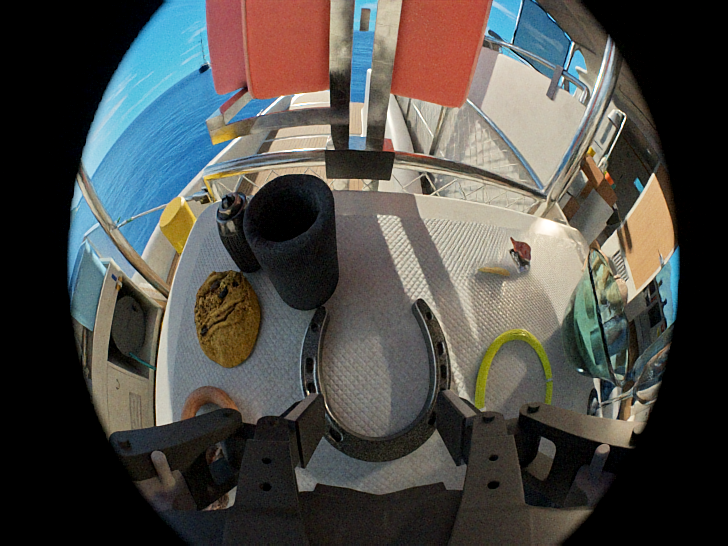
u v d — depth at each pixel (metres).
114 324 0.232
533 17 0.576
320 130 2.927
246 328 0.133
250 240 0.093
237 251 0.134
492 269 0.191
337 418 0.118
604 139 1.006
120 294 0.347
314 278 0.124
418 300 0.162
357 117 3.293
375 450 0.104
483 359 0.146
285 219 0.140
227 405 0.098
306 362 0.130
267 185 0.114
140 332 0.424
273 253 0.093
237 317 0.132
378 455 0.102
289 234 0.153
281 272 0.106
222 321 0.126
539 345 0.150
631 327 0.866
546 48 0.825
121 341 0.263
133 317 0.386
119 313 0.281
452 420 0.066
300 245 0.096
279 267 0.102
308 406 0.074
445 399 0.079
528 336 0.155
